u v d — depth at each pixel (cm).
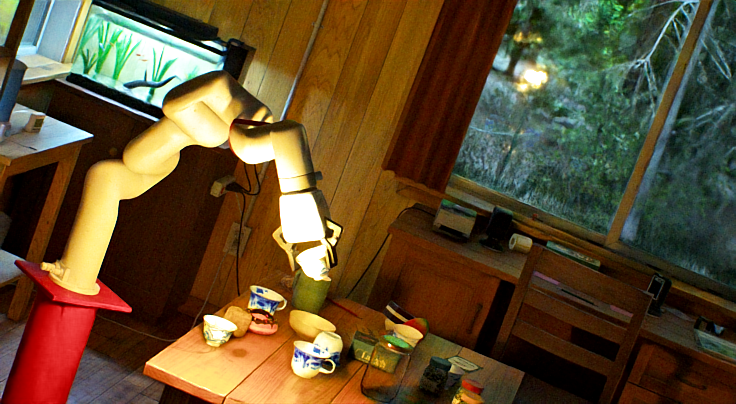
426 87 690.0
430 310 643.8
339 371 446.0
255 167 703.7
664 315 666.2
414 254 641.6
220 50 673.2
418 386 458.9
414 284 643.6
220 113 419.7
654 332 630.3
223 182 683.8
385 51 697.9
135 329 679.1
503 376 499.0
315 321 468.9
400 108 699.6
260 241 715.0
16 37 539.0
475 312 636.1
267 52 705.5
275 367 429.7
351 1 697.8
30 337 445.5
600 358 581.5
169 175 678.3
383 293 645.0
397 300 645.3
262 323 449.4
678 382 632.4
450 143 689.8
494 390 481.8
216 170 677.5
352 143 704.3
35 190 686.8
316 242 712.1
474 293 639.7
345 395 429.0
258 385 412.0
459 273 639.7
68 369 447.8
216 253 718.5
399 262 642.8
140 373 633.3
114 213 442.7
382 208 705.4
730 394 629.8
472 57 684.9
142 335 675.3
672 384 632.8
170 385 397.9
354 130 703.5
